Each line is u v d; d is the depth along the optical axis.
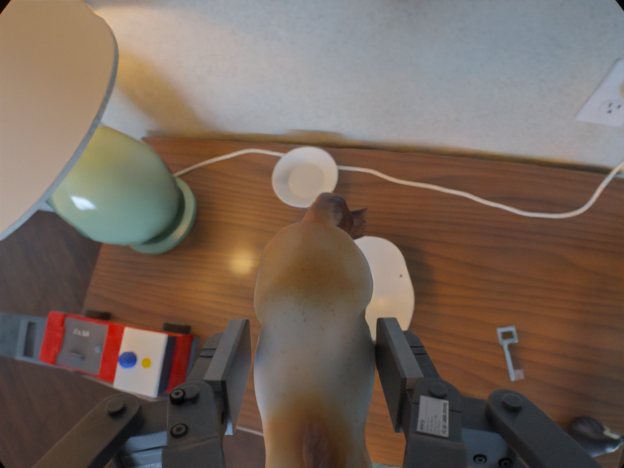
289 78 0.448
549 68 0.338
